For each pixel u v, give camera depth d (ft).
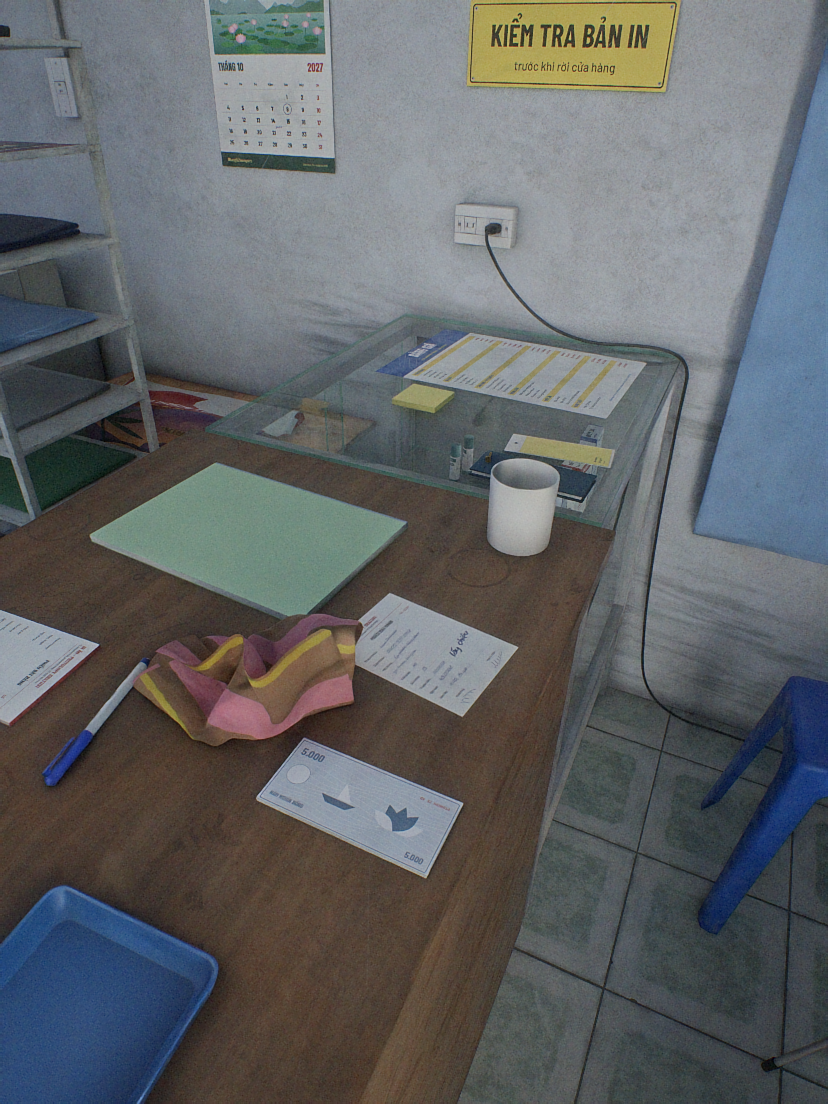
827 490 4.289
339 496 2.955
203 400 5.951
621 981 4.159
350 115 4.679
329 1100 1.214
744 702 5.662
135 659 2.126
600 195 4.281
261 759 1.826
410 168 4.688
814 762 3.680
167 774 1.782
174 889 1.530
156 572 2.493
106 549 2.607
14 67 5.611
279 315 5.723
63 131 5.721
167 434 5.706
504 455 3.220
